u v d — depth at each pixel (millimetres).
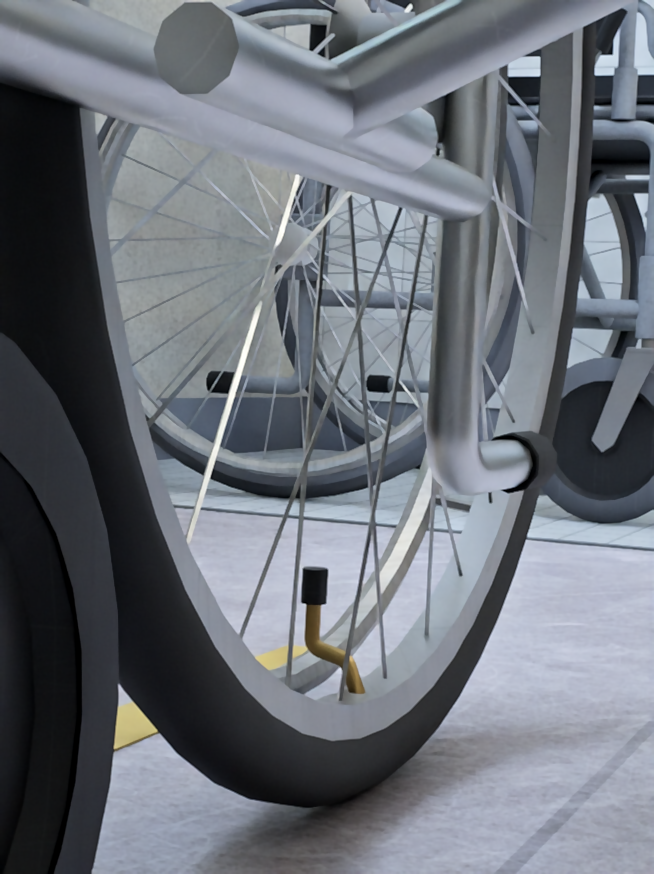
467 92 650
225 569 1360
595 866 600
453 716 841
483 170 653
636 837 640
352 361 3051
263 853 595
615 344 2486
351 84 423
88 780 383
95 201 439
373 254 3030
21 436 346
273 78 379
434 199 601
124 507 457
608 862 606
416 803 673
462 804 675
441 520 1831
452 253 654
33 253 416
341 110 419
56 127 411
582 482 1901
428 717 727
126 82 383
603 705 888
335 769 620
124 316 2447
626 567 1517
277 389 2032
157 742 754
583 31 921
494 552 828
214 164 2693
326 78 407
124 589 470
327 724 625
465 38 413
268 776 568
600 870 596
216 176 2702
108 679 388
